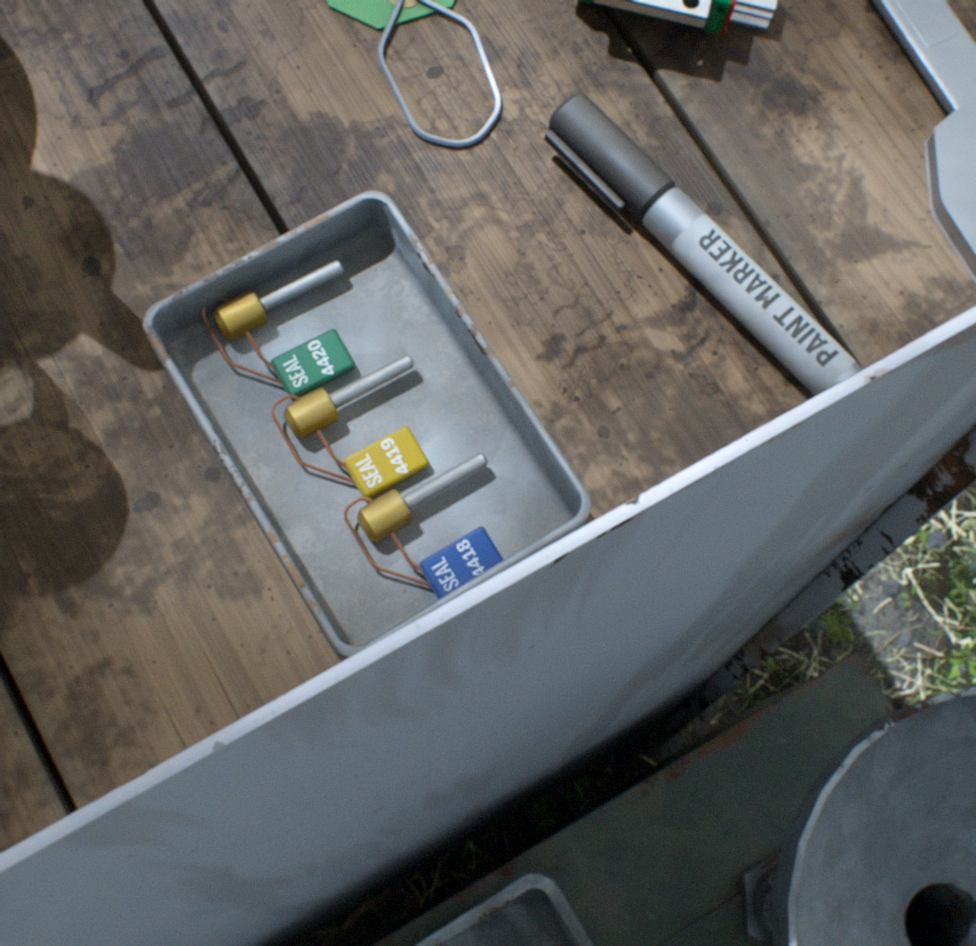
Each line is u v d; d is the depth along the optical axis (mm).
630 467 426
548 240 448
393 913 1190
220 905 556
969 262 449
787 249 450
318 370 421
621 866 920
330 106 459
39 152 450
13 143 450
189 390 400
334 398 415
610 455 427
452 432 423
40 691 399
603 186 441
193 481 419
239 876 501
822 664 1269
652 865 921
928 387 360
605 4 452
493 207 450
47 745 395
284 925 887
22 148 450
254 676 403
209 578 411
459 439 423
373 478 411
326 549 411
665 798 935
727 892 918
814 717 955
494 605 302
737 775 941
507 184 453
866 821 613
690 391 434
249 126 455
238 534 415
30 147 450
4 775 392
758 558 497
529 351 436
